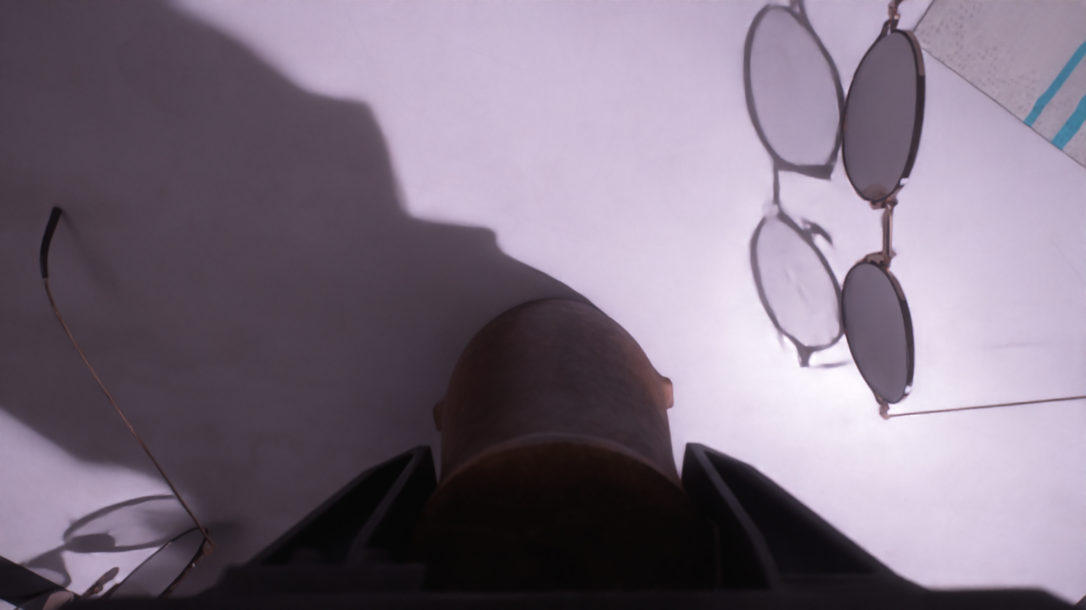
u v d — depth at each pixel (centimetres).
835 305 18.8
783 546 10.0
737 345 19.1
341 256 18.0
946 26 16.5
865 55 15.5
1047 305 19.0
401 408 19.4
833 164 17.6
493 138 17.1
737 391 19.6
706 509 10.2
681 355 19.2
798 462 20.4
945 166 17.7
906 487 20.8
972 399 19.9
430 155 17.2
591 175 17.5
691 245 18.2
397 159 17.2
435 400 19.4
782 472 20.5
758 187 17.7
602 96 16.9
